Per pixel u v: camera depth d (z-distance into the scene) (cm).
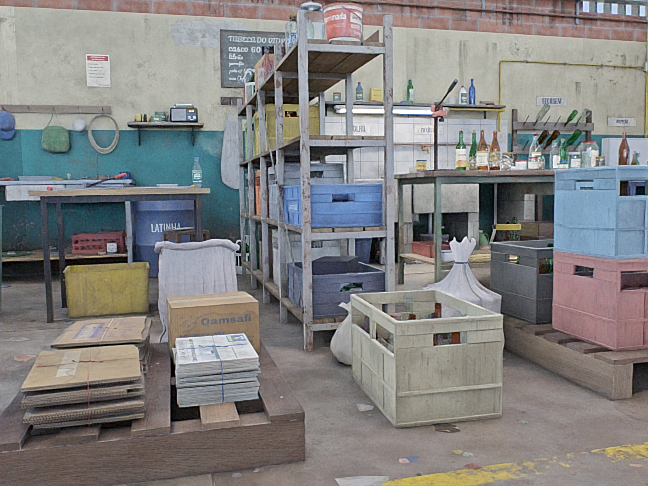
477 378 185.7
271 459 157.0
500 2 652.3
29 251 550.9
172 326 201.8
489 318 184.4
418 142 638.3
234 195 594.4
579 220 226.5
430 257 422.0
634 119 705.2
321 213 273.4
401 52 626.6
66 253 519.3
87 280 353.8
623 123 701.7
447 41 638.7
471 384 185.4
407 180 436.9
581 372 216.3
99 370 156.5
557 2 670.0
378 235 275.7
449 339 219.7
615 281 208.7
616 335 209.5
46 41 540.5
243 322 209.2
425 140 640.2
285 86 368.6
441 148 645.6
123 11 556.4
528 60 664.8
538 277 252.0
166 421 152.5
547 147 671.5
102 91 556.0
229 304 207.0
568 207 232.7
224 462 153.8
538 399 203.1
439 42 636.5
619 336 210.3
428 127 639.0
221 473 153.3
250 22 585.1
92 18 548.7
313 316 274.7
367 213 279.1
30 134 543.3
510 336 261.7
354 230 272.5
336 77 327.9
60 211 381.0
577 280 228.0
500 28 654.8
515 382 221.5
